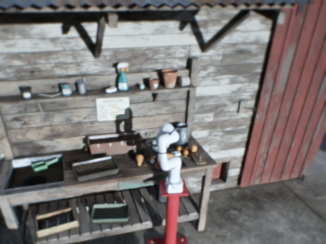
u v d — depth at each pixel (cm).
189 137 302.6
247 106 311.7
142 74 258.0
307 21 268.8
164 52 257.4
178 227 311.8
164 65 263.7
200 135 316.3
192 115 289.1
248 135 334.0
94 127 273.6
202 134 316.3
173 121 292.4
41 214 290.4
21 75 237.4
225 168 360.6
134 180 248.6
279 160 360.7
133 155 271.3
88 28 231.5
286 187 375.1
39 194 231.4
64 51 236.0
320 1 262.8
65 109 257.6
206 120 307.8
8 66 231.4
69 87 235.7
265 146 341.8
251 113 318.1
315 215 328.4
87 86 251.2
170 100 279.0
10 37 221.1
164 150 208.0
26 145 265.9
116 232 278.3
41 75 241.3
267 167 361.8
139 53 252.2
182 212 293.4
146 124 286.3
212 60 273.1
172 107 283.5
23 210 298.2
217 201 349.5
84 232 269.4
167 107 282.1
